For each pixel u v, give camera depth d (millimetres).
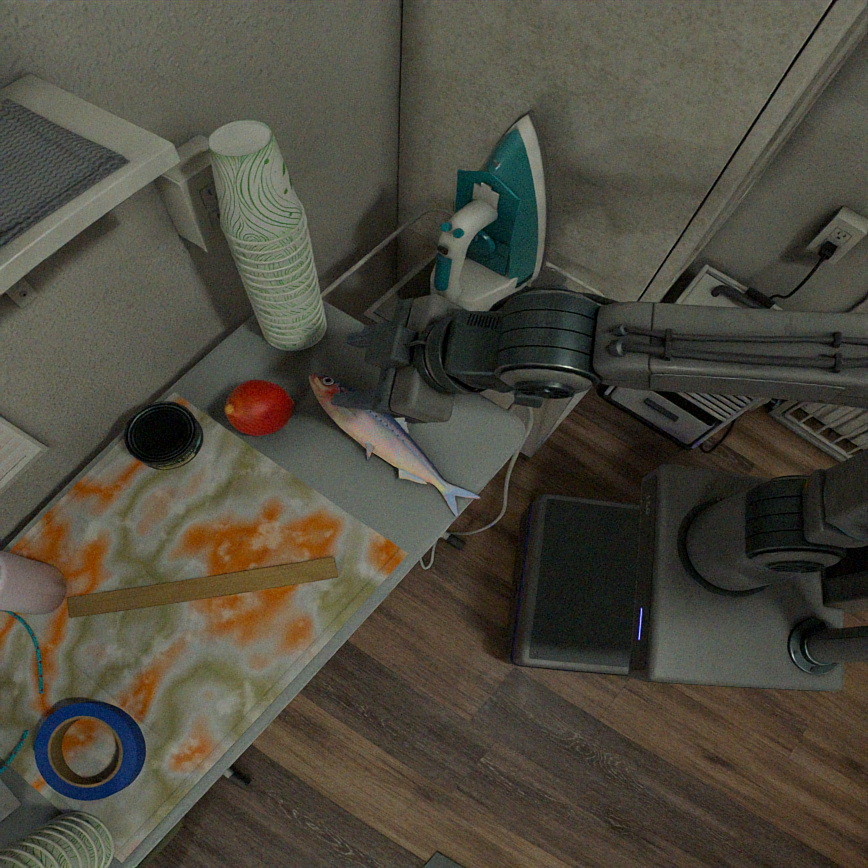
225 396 742
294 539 683
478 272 763
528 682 1491
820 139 1007
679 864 1330
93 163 345
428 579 1576
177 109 524
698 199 658
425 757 1412
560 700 1478
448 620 1540
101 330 660
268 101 609
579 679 1499
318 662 637
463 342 454
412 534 692
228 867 1284
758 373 359
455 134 794
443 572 1585
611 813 1376
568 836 1352
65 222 335
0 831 546
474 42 640
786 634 813
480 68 670
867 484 522
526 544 1456
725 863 1333
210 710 609
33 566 589
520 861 1325
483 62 660
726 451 1751
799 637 805
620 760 1426
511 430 743
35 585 580
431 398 498
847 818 1379
